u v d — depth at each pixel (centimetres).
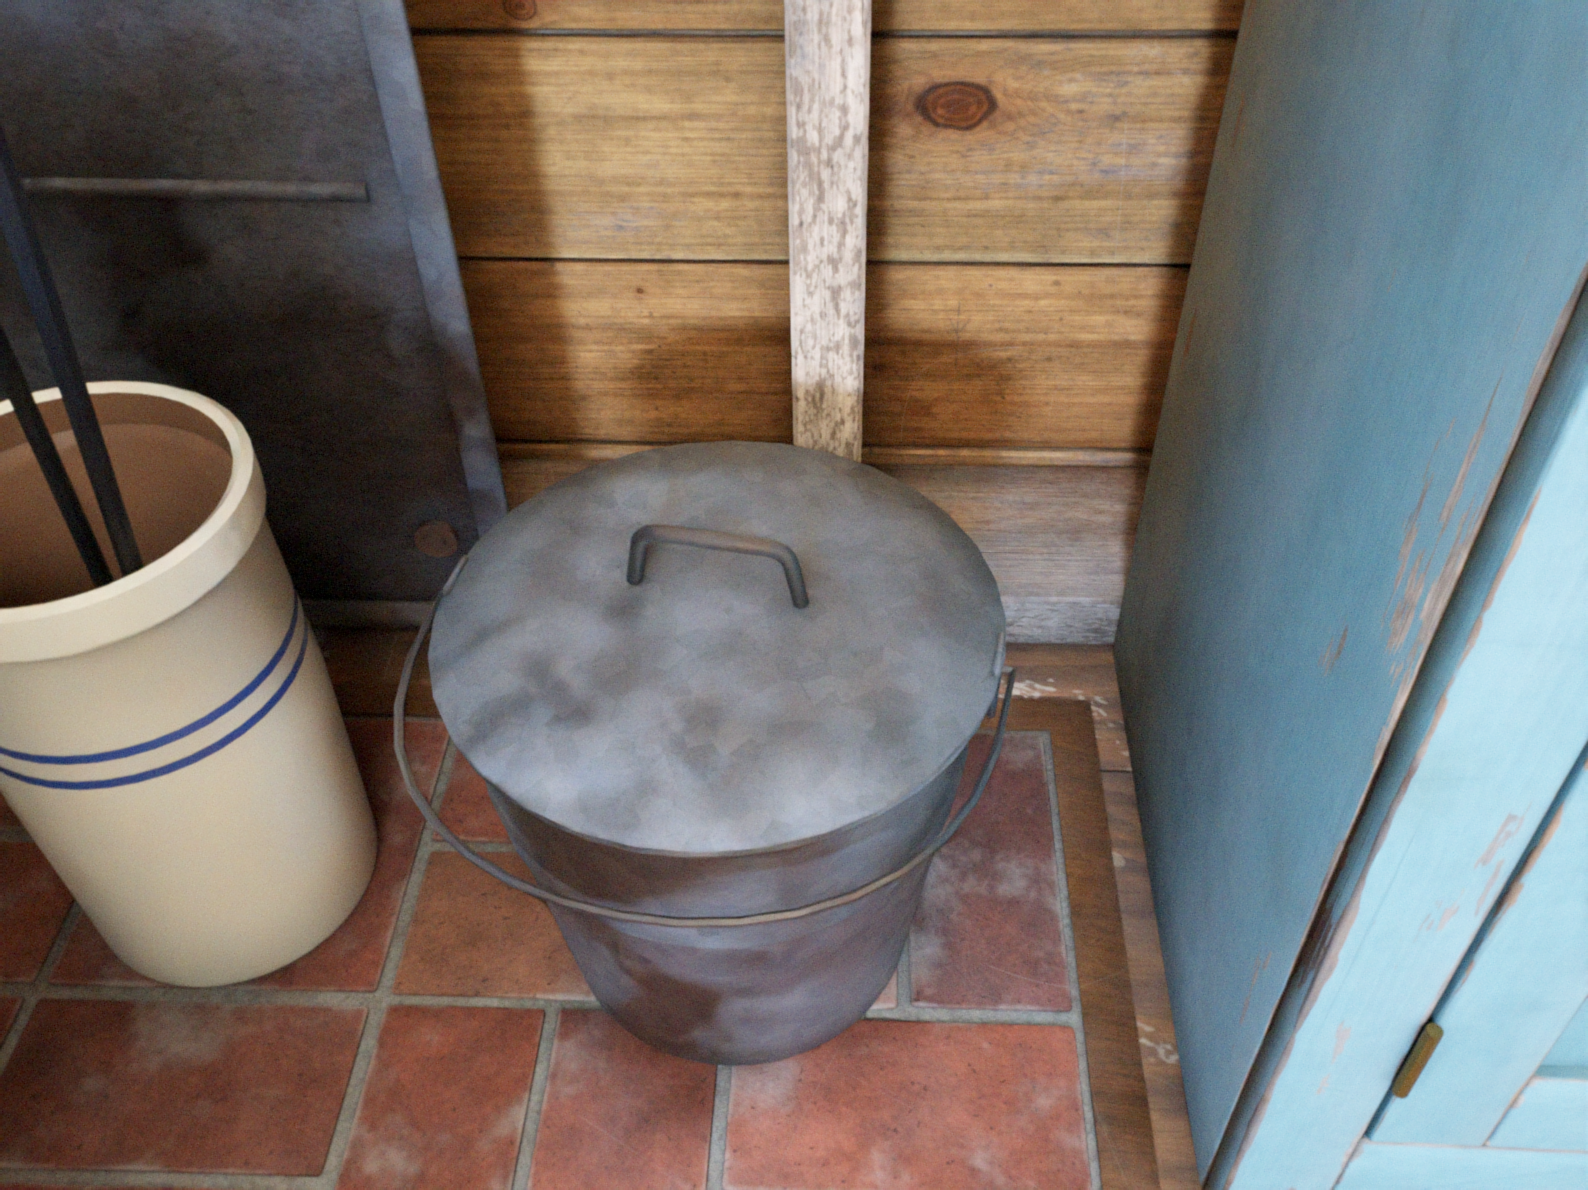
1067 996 80.1
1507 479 39.8
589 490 72.7
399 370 82.6
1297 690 58.1
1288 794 59.0
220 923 76.9
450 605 67.4
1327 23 56.2
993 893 85.1
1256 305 65.2
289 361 82.5
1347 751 52.1
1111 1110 75.3
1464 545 42.5
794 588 64.1
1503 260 40.4
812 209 77.5
